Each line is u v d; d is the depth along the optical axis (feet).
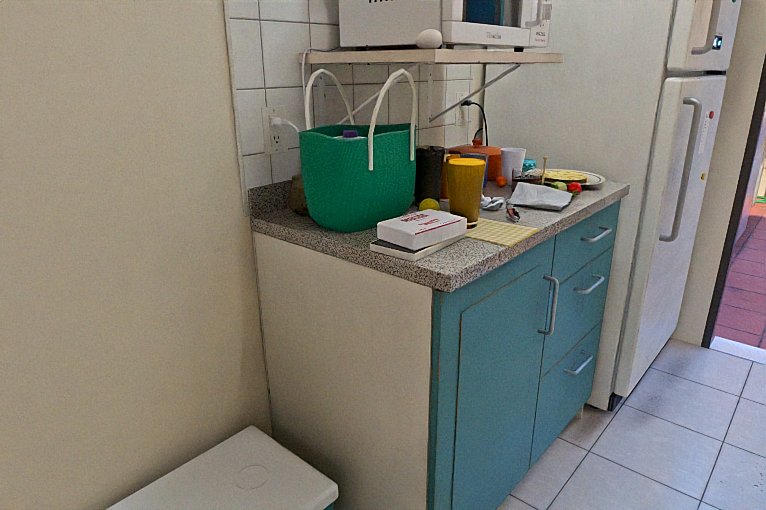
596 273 5.340
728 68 6.864
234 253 4.214
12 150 2.913
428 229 3.318
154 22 3.342
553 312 4.298
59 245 3.212
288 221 4.097
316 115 4.521
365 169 3.602
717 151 7.205
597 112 5.497
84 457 3.631
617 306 5.916
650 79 5.083
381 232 3.455
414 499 3.812
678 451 5.845
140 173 3.496
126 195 3.458
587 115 5.573
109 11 3.128
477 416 3.884
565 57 5.561
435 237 3.369
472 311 3.450
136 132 3.415
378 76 4.989
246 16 3.809
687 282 7.920
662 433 6.138
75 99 3.098
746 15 6.583
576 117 5.656
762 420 6.329
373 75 4.935
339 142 3.466
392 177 3.849
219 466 4.061
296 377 4.423
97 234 3.371
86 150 3.209
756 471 5.529
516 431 4.580
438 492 3.699
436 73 5.652
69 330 3.369
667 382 7.127
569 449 5.904
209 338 4.213
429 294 3.179
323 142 3.538
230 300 4.287
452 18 3.617
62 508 3.587
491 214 4.254
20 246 3.050
